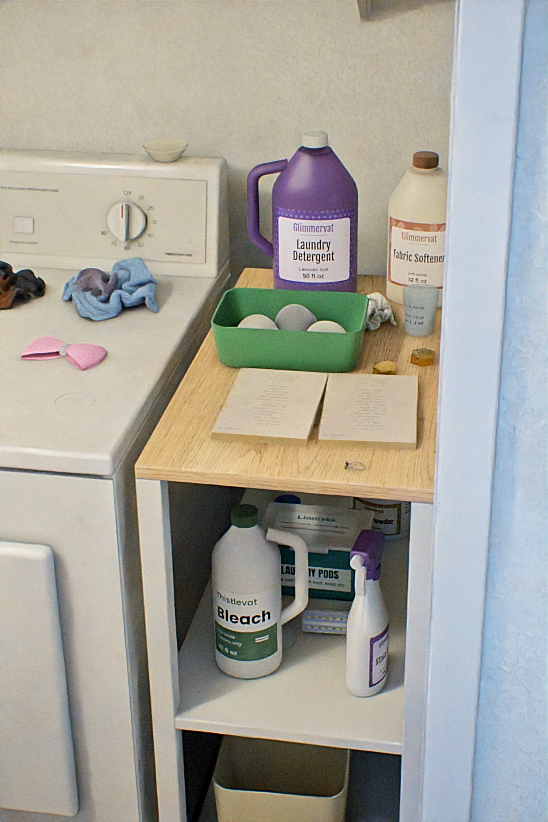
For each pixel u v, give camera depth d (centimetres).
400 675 205.5
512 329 138.3
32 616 189.1
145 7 235.8
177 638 222.2
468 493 146.1
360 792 239.3
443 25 228.1
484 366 139.1
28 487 183.1
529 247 134.0
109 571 187.0
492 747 162.7
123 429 184.6
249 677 204.6
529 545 149.3
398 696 201.3
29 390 195.0
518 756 162.6
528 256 134.5
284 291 211.9
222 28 235.0
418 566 178.2
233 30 234.8
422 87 233.4
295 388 195.4
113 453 179.5
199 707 199.6
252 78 238.0
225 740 218.7
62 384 196.5
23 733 199.3
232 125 242.5
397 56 231.8
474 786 165.9
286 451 181.8
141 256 232.2
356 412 188.8
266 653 203.5
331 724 196.1
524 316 137.4
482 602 152.1
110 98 244.3
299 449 182.2
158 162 229.4
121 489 184.0
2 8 240.4
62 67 243.3
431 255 218.1
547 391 140.6
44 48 242.3
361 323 210.9
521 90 127.3
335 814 208.1
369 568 193.5
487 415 141.5
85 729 200.8
